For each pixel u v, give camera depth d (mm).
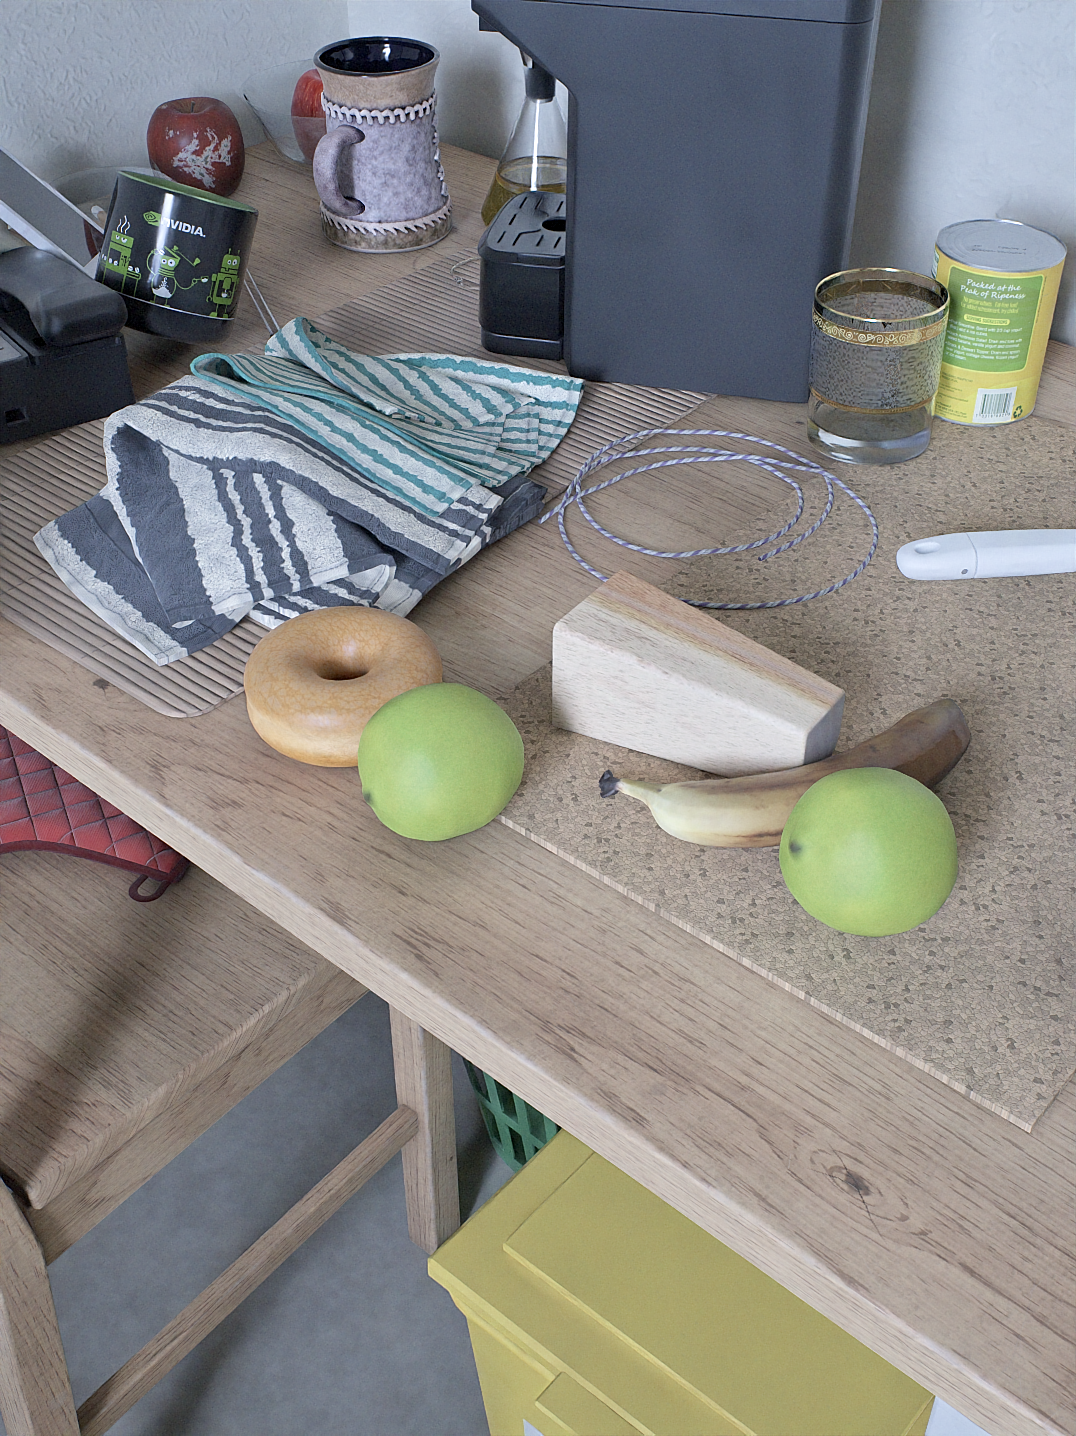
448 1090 1298
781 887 694
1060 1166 589
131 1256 1412
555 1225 973
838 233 971
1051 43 1041
